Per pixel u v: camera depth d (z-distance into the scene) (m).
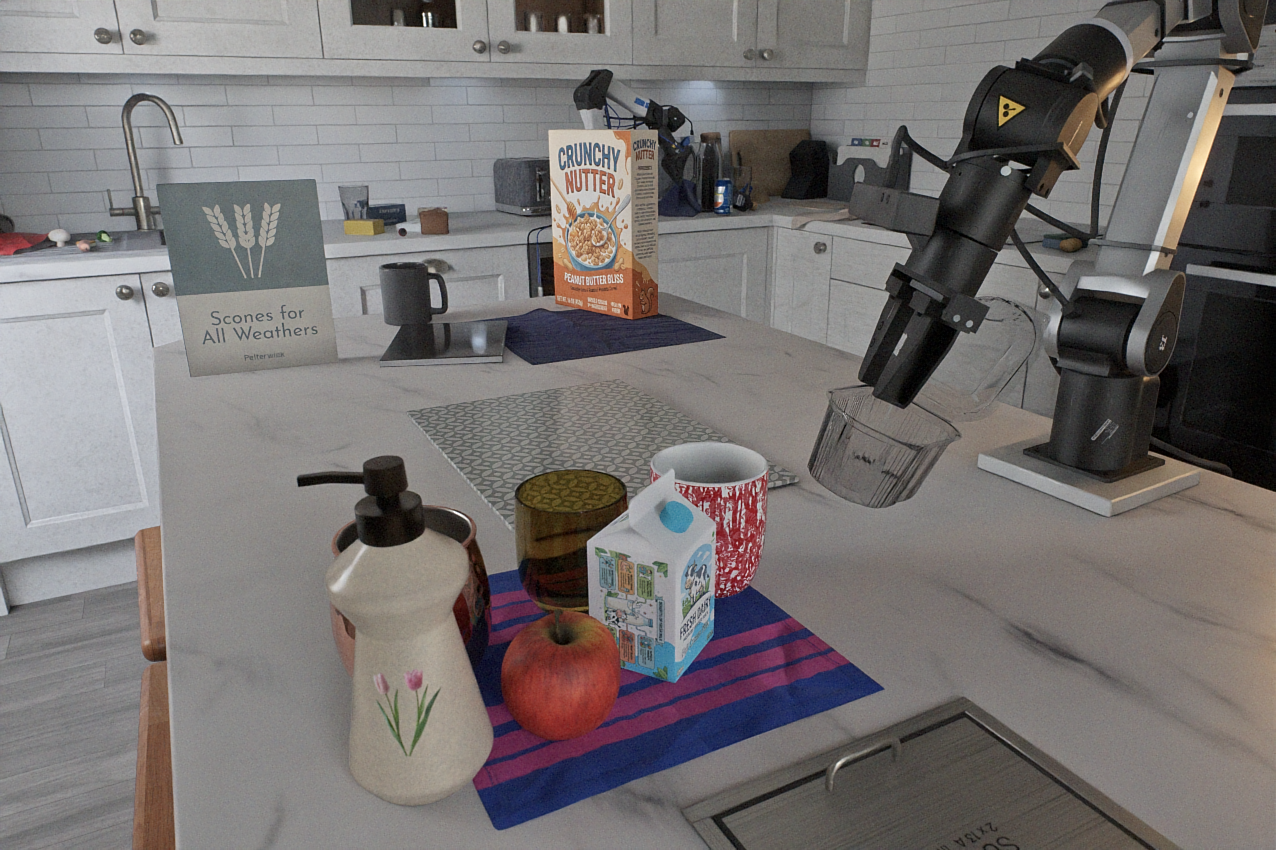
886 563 0.688
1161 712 0.515
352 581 0.410
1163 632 0.594
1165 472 0.815
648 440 0.933
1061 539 0.725
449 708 0.439
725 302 3.162
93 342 2.287
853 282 2.836
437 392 1.126
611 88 2.852
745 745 0.491
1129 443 0.810
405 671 0.426
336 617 0.511
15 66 2.277
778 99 3.736
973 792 0.454
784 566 0.685
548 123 3.307
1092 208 0.807
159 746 0.887
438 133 3.133
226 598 0.646
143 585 1.194
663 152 3.070
